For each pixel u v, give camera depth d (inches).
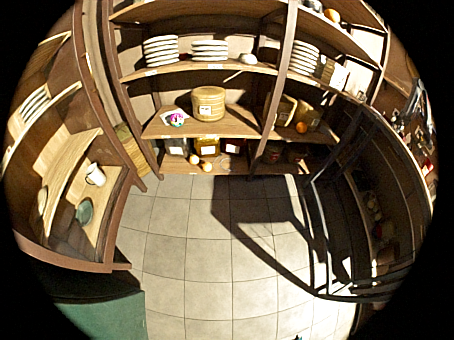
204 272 24.34
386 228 13.79
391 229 11.25
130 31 16.18
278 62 15.40
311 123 27.60
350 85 25.30
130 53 21.65
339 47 14.59
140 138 26.67
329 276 16.42
